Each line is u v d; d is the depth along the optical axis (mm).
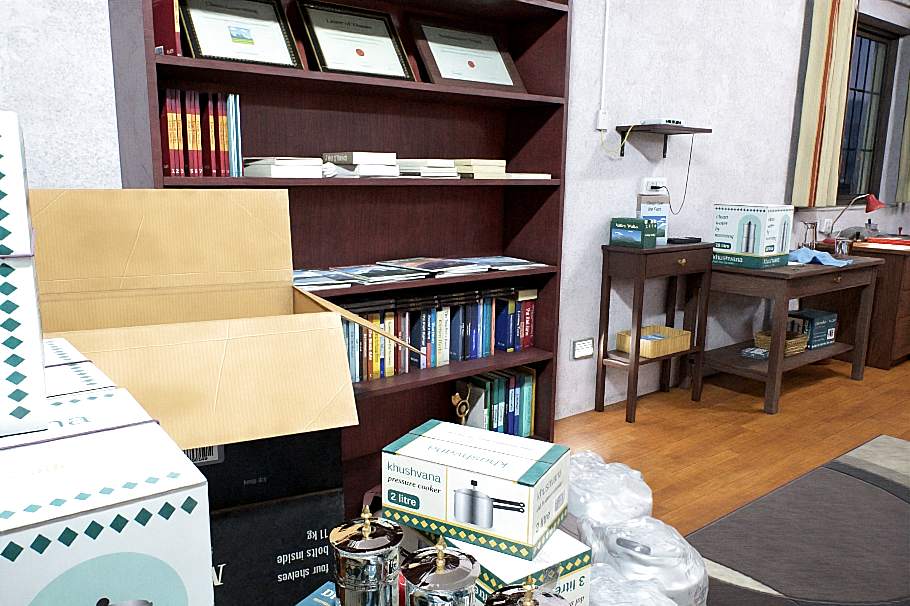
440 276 2424
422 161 2326
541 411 2908
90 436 632
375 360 2422
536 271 2685
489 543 1328
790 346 3847
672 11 3461
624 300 3591
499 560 1295
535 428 2947
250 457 1515
